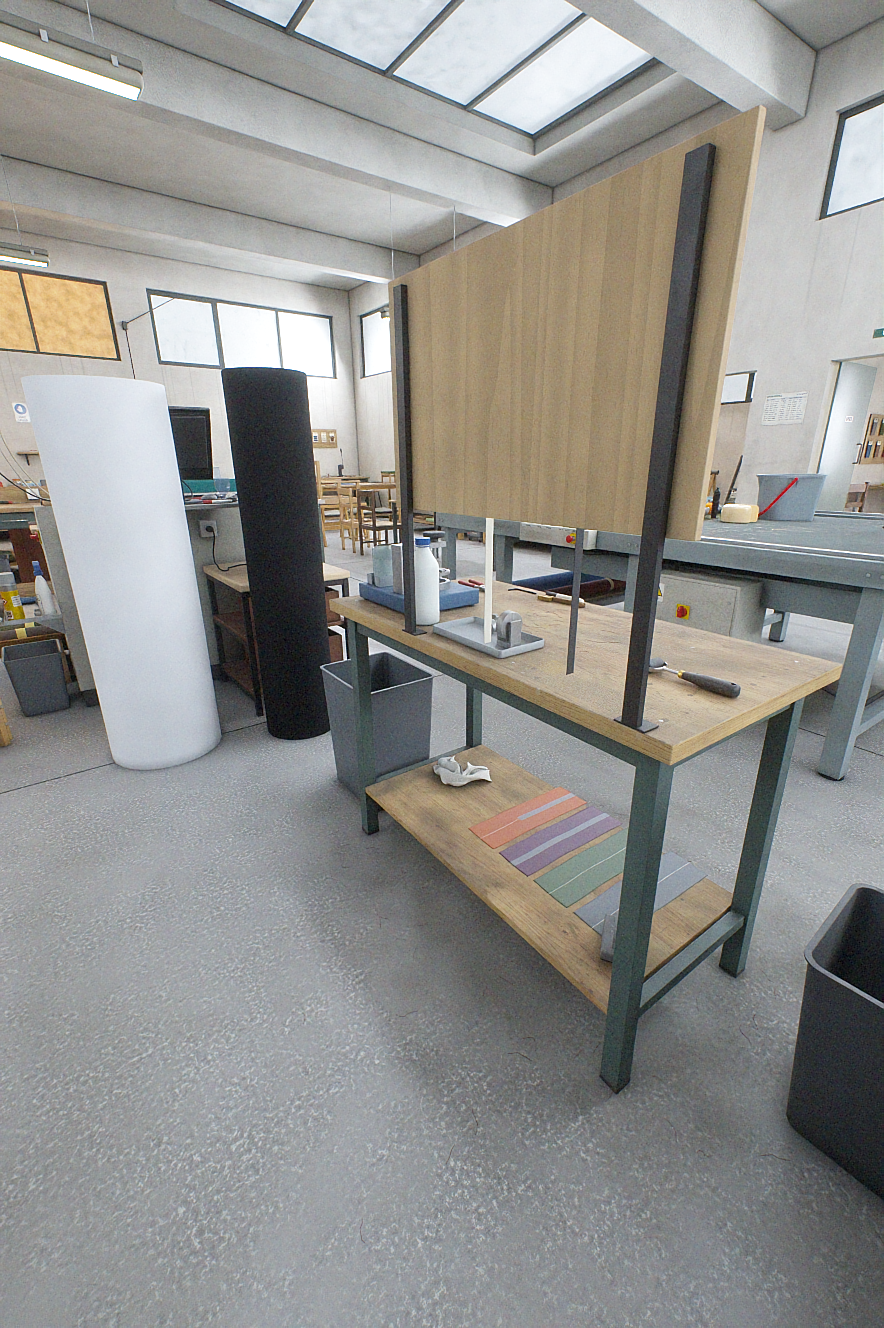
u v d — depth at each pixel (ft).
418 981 4.775
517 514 3.407
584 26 16.694
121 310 32.748
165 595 7.509
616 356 2.665
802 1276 3.088
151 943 5.182
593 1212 3.334
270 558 7.919
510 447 3.339
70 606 9.545
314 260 29.736
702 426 2.408
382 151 20.467
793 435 19.408
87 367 32.536
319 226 28.844
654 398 2.555
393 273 32.335
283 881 5.913
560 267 2.813
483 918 5.415
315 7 15.926
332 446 42.023
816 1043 3.415
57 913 5.542
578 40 17.234
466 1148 3.636
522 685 3.622
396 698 6.664
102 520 6.910
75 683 11.225
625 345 2.617
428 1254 3.168
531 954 5.022
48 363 31.514
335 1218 3.317
